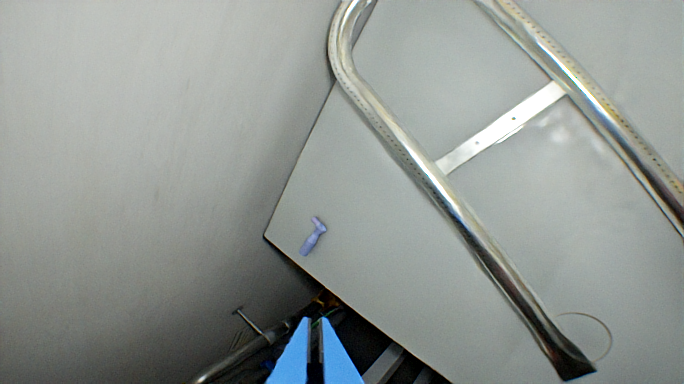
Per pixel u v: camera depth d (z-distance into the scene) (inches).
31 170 7.22
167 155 10.54
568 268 9.36
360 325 61.93
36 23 5.60
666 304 8.03
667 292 7.99
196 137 11.05
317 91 14.54
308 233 14.45
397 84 11.13
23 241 8.08
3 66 5.61
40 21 5.63
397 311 12.85
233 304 22.58
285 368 5.31
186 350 21.41
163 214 12.08
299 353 5.80
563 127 8.79
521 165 9.60
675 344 8.03
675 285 7.86
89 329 12.40
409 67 10.79
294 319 24.57
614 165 8.27
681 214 6.73
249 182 15.13
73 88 6.91
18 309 9.15
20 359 10.37
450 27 9.83
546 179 9.30
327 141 13.04
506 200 10.02
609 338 8.96
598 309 9.04
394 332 13.12
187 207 12.92
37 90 6.33
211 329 22.42
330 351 5.95
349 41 9.63
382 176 12.09
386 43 11.03
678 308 7.89
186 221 13.40
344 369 5.43
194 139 11.03
